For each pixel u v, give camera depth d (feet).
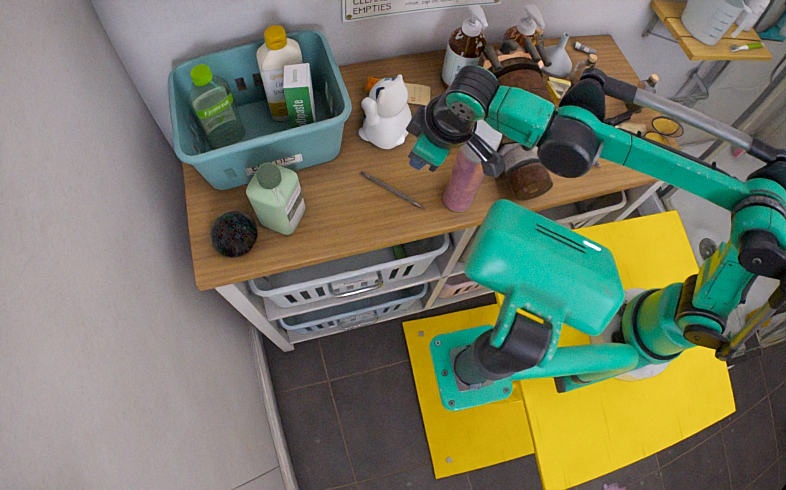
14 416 0.843
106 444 1.282
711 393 2.173
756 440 4.537
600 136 1.285
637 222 2.543
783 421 4.622
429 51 2.951
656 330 1.811
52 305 1.210
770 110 5.301
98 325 1.500
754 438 4.550
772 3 2.767
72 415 1.138
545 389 2.164
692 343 1.667
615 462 2.030
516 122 1.312
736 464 4.424
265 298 3.507
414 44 2.853
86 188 1.632
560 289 0.821
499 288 0.857
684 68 3.849
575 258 0.840
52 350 1.141
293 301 3.480
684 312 1.622
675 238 2.522
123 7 1.920
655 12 2.990
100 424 1.292
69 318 1.300
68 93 1.543
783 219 1.022
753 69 4.053
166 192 2.766
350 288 3.424
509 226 0.859
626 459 2.036
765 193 1.068
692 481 4.368
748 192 1.114
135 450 1.476
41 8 1.281
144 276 2.099
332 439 4.473
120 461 1.331
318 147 2.365
